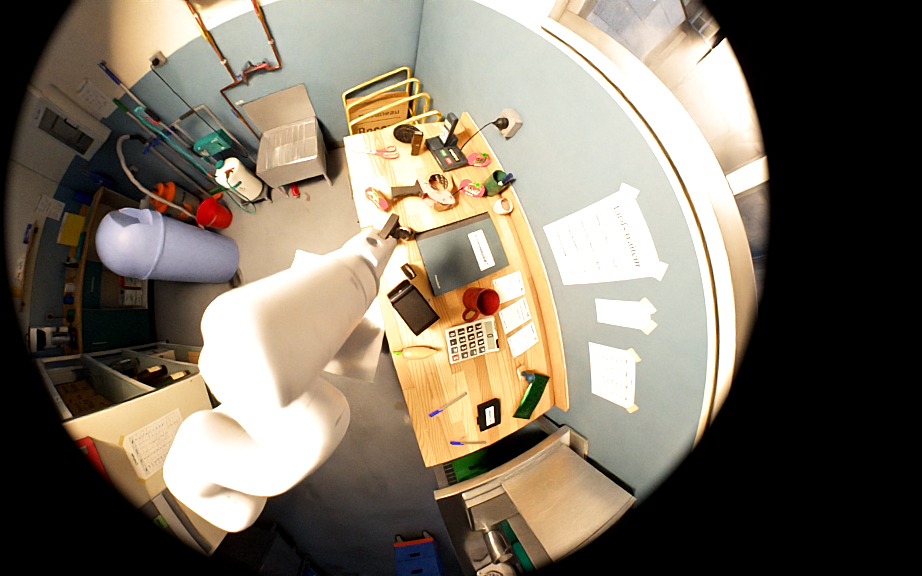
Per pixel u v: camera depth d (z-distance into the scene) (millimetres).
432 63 826
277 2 463
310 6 539
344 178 1574
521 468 211
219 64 613
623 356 178
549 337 441
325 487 600
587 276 322
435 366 449
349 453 782
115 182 734
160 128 708
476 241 559
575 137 297
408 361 457
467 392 411
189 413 316
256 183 1324
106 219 340
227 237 1325
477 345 452
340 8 590
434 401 406
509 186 589
